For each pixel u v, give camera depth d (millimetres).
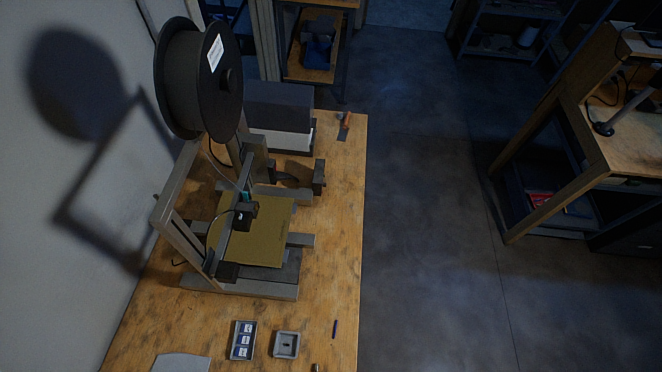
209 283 865
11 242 533
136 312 862
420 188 2244
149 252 953
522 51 3080
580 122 1495
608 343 1728
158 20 870
